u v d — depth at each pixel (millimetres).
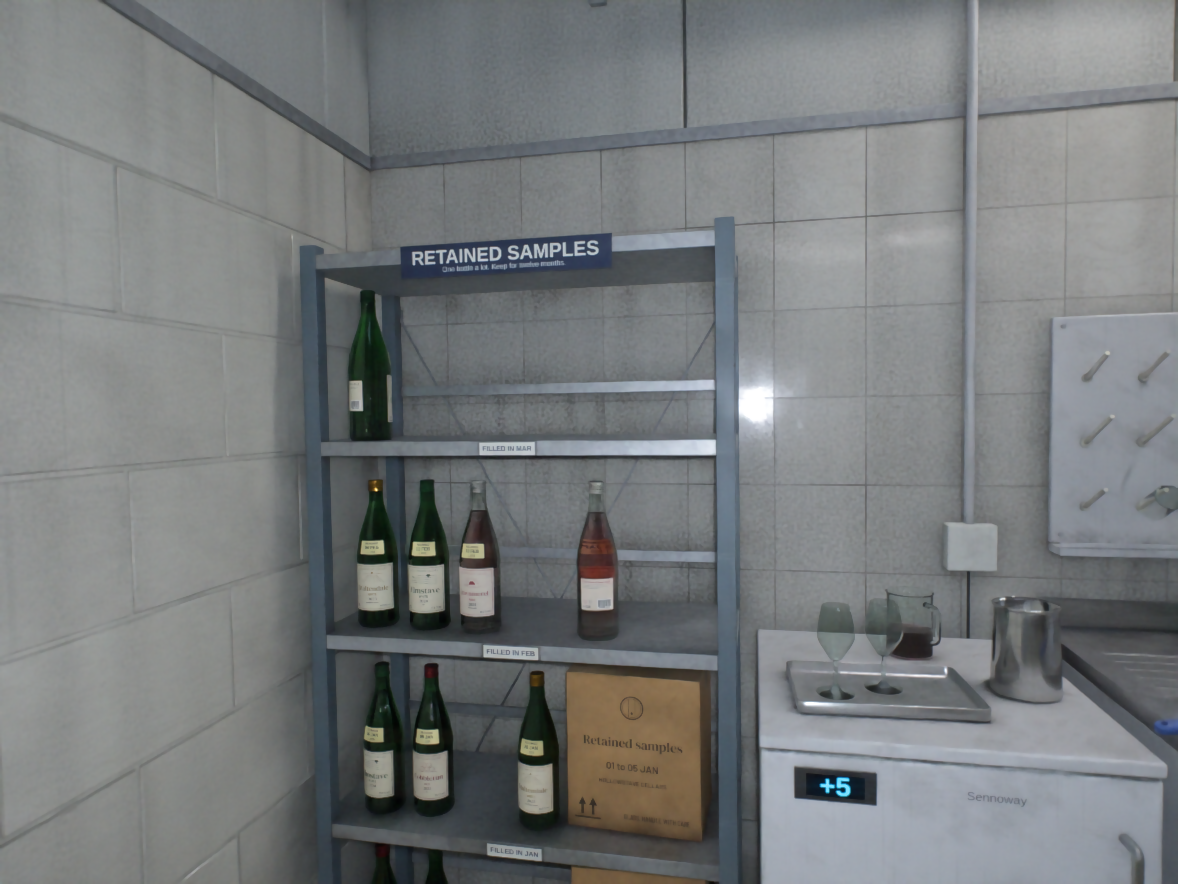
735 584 1384
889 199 1673
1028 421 1633
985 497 1658
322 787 1583
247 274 1458
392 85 1907
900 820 1132
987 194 1631
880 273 1683
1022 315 1627
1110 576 1613
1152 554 1528
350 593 1825
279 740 1550
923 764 1123
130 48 1187
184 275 1297
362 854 1876
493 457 1893
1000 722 1199
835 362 1712
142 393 1206
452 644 1509
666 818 1511
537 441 1454
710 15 1736
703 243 1372
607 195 1804
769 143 1721
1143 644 1493
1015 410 1638
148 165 1221
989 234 1634
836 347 1710
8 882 987
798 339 1726
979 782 1106
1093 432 1544
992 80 1619
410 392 1898
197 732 1327
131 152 1188
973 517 1639
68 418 1076
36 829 1025
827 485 1727
